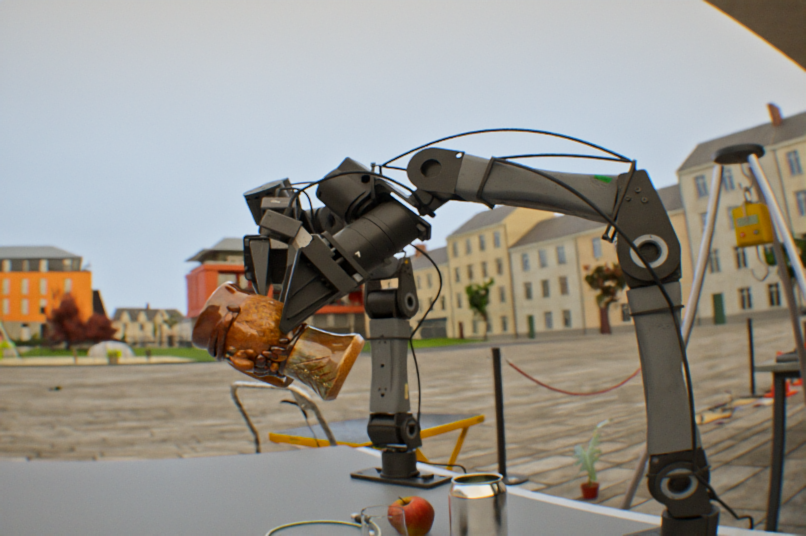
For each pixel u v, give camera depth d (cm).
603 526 66.5
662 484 50.4
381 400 104.3
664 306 54.3
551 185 60.2
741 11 203.1
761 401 472.3
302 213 89.3
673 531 50.0
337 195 69.9
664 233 54.2
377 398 104.9
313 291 61.4
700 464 50.4
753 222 131.6
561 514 74.4
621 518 68.5
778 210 122.1
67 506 77.7
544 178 60.6
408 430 102.2
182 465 117.8
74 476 99.2
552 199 60.1
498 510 60.3
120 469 109.6
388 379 104.8
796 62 246.0
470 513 60.0
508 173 62.2
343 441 187.0
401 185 67.5
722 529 57.0
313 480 106.0
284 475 110.4
